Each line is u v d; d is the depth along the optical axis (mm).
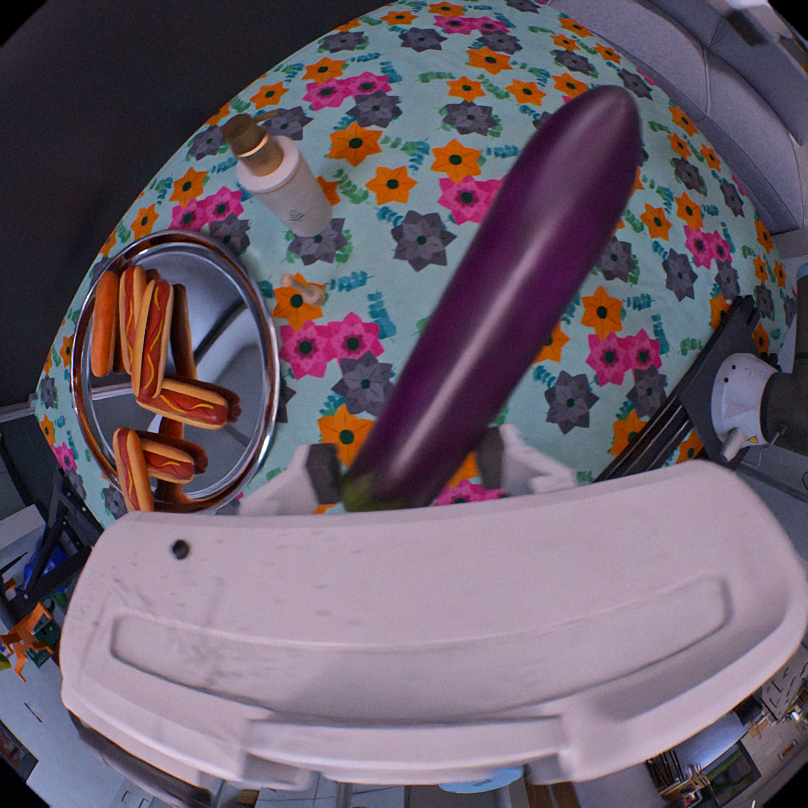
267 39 281
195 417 389
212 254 386
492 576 69
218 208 381
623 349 398
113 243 385
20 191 163
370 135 367
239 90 348
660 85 565
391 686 52
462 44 338
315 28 310
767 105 430
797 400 214
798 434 211
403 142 368
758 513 57
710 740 1748
